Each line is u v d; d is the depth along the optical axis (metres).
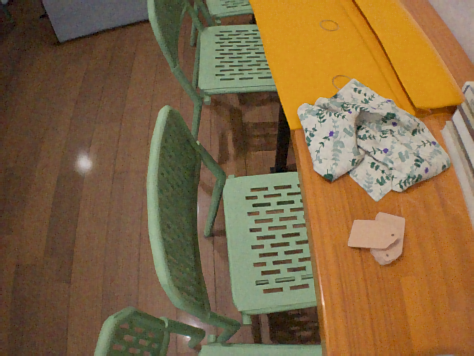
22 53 2.102
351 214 0.602
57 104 1.806
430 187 0.622
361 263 0.556
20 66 2.025
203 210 1.451
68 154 1.624
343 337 0.496
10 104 1.841
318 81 0.762
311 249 0.593
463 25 0.821
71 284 1.295
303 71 0.779
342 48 0.823
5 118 1.784
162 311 1.243
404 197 0.614
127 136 1.661
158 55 1.962
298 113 0.699
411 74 0.734
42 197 1.505
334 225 0.593
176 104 1.752
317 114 0.670
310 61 0.797
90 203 1.482
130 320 0.567
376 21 0.825
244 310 0.816
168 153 0.745
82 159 1.604
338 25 0.874
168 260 0.605
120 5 1.992
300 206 0.952
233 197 0.968
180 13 1.244
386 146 0.652
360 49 0.822
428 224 0.584
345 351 0.484
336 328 0.504
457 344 0.469
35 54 2.076
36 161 1.612
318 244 0.577
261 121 1.676
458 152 0.621
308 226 0.611
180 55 1.948
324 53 0.813
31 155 1.633
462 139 0.596
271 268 0.866
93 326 1.209
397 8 0.848
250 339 1.183
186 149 0.840
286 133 1.256
